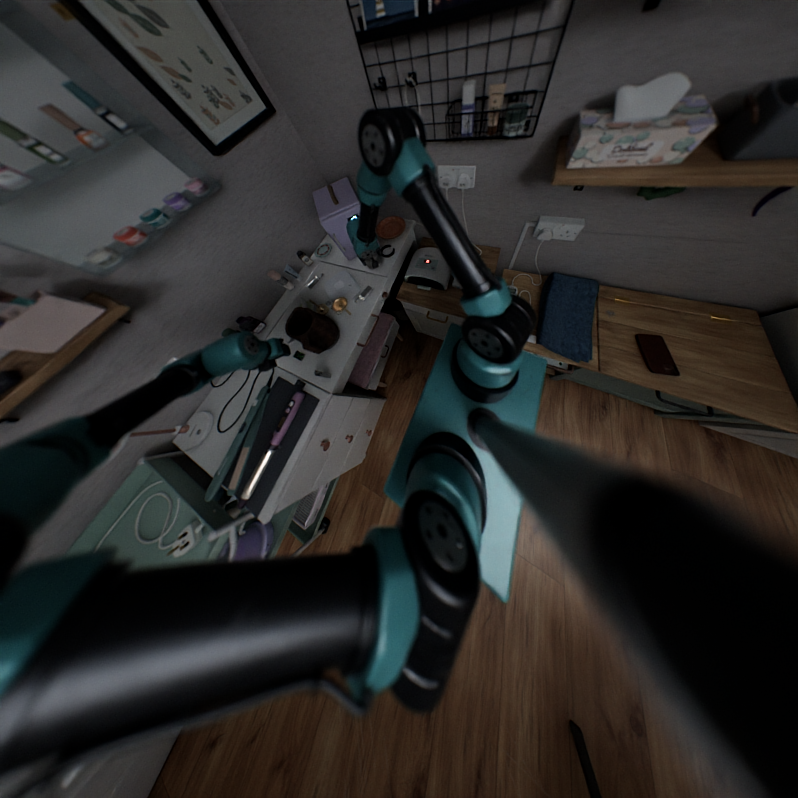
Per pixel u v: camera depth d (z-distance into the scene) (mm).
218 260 772
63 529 623
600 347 887
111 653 180
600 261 928
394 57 590
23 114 453
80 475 260
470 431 540
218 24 643
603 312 953
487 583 427
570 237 836
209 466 695
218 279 784
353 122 801
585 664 823
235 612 211
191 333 751
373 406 1129
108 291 579
